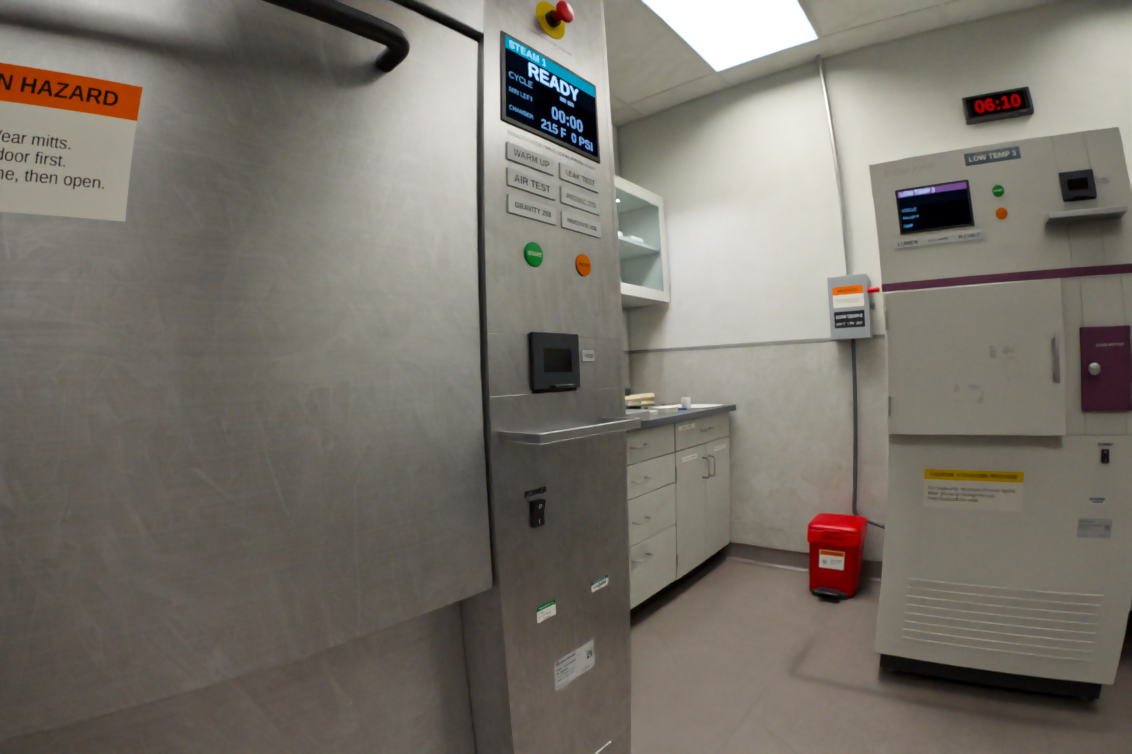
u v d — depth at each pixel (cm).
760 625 198.5
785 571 253.8
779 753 120.1
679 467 233.9
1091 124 152.9
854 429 231.3
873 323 228.0
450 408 62.0
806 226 247.6
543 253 74.0
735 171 271.7
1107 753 83.2
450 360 62.1
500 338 67.4
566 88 78.3
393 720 62.1
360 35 47.0
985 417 123.0
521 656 68.4
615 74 258.7
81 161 31.7
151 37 34.8
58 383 31.2
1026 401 115.2
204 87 39.2
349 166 51.7
